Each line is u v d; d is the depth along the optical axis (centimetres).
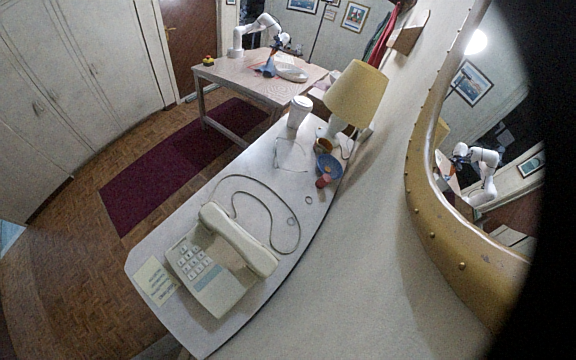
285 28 191.0
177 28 128.7
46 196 116.2
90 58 87.0
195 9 122.1
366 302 9.3
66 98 91.4
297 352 10.6
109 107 132.4
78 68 84.4
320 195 41.5
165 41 124.7
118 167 146.5
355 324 8.3
